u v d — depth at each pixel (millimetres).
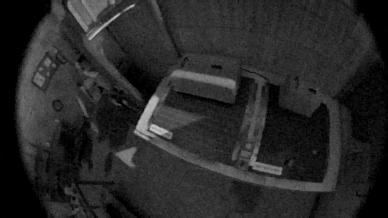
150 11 549
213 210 1017
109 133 1768
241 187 1094
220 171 512
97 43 1045
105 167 1469
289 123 531
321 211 469
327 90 516
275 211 831
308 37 342
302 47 417
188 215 1022
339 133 391
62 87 1194
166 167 1352
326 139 416
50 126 927
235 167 485
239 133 572
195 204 1086
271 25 418
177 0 451
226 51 733
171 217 1023
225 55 772
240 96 660
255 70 728
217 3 423
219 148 560
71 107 1549
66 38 207
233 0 378
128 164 1442
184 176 1270
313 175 362
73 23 170
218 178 1196
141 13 569
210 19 536
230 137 573
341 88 399
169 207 1097
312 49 382
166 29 651
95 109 2211
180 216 1023
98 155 1604
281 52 535
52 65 753
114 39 916
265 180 443
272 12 348
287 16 321
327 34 241
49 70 709
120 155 1530
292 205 792
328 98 515
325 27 221
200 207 1059
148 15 586
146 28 715
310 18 247
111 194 1024
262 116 584
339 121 420
